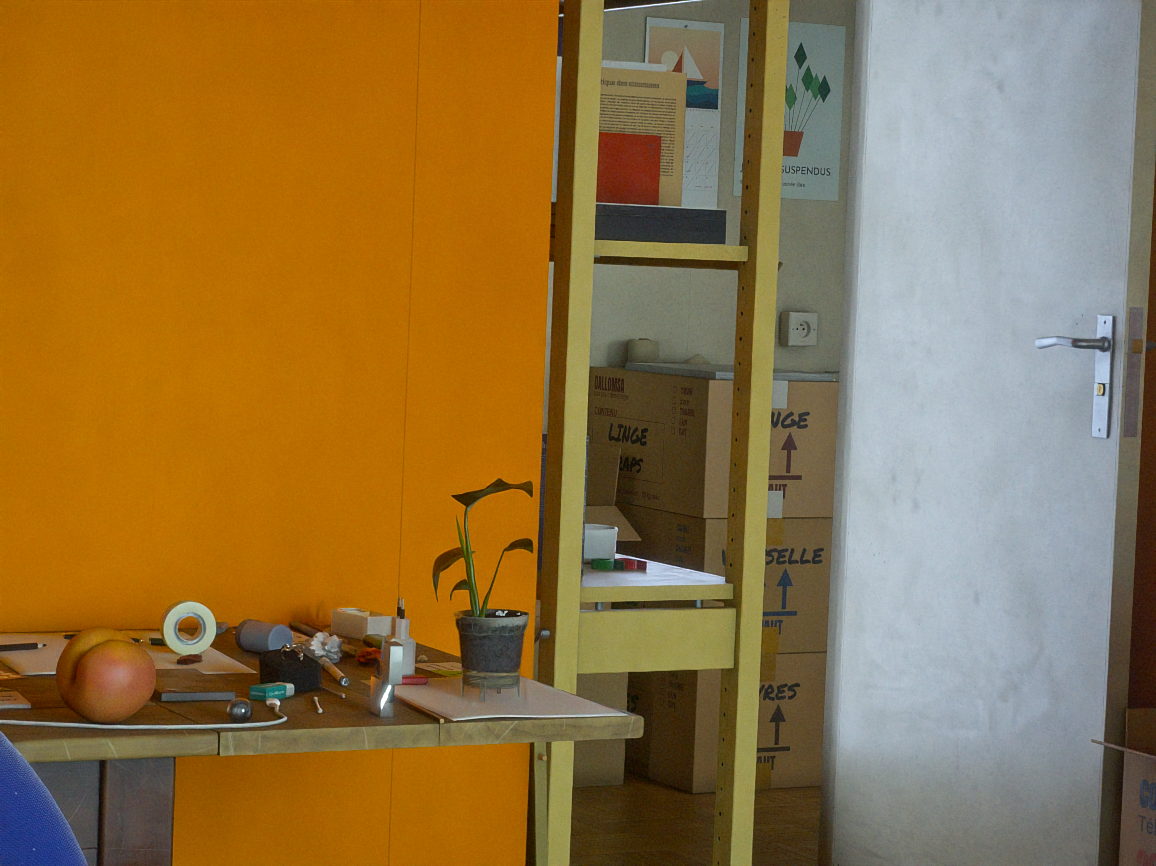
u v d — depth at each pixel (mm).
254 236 3341
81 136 3238
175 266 3300
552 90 3506
